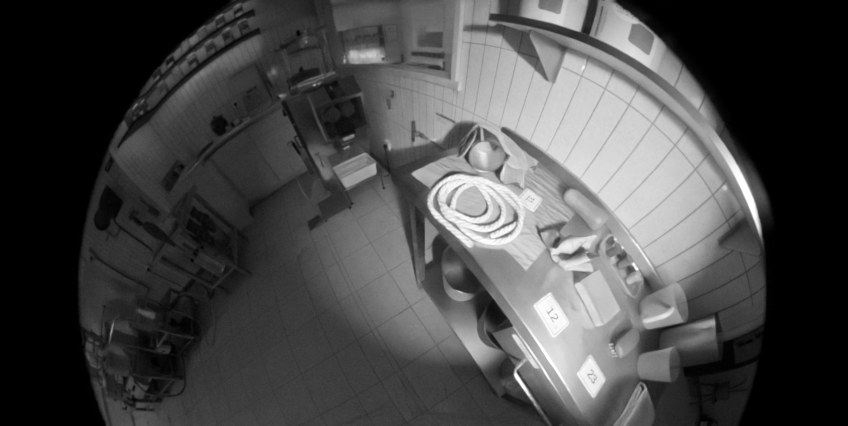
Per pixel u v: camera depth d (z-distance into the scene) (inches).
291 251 53.38
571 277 12.23
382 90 33.06
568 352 10.30
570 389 9.41
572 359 10.11
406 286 48.37
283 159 56.27
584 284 10.86
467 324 38.05
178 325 37.92
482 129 14.40
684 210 5.91
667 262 9.41
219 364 39.55
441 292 40.60
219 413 33.56
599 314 10.06
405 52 121.52
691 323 6.37
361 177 52.69
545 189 15.65
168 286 39.58
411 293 47.68
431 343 43.24
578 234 13.75
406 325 44.84
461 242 13.29
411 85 25.38
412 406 38.13
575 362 10.02
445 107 23.99
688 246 6.62
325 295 47.81
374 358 42.09
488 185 15.36
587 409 8.75
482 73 14.69
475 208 14.45
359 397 38.78
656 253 10.37
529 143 16.87
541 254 12.94
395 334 44.10
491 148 16.96
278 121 42.51
